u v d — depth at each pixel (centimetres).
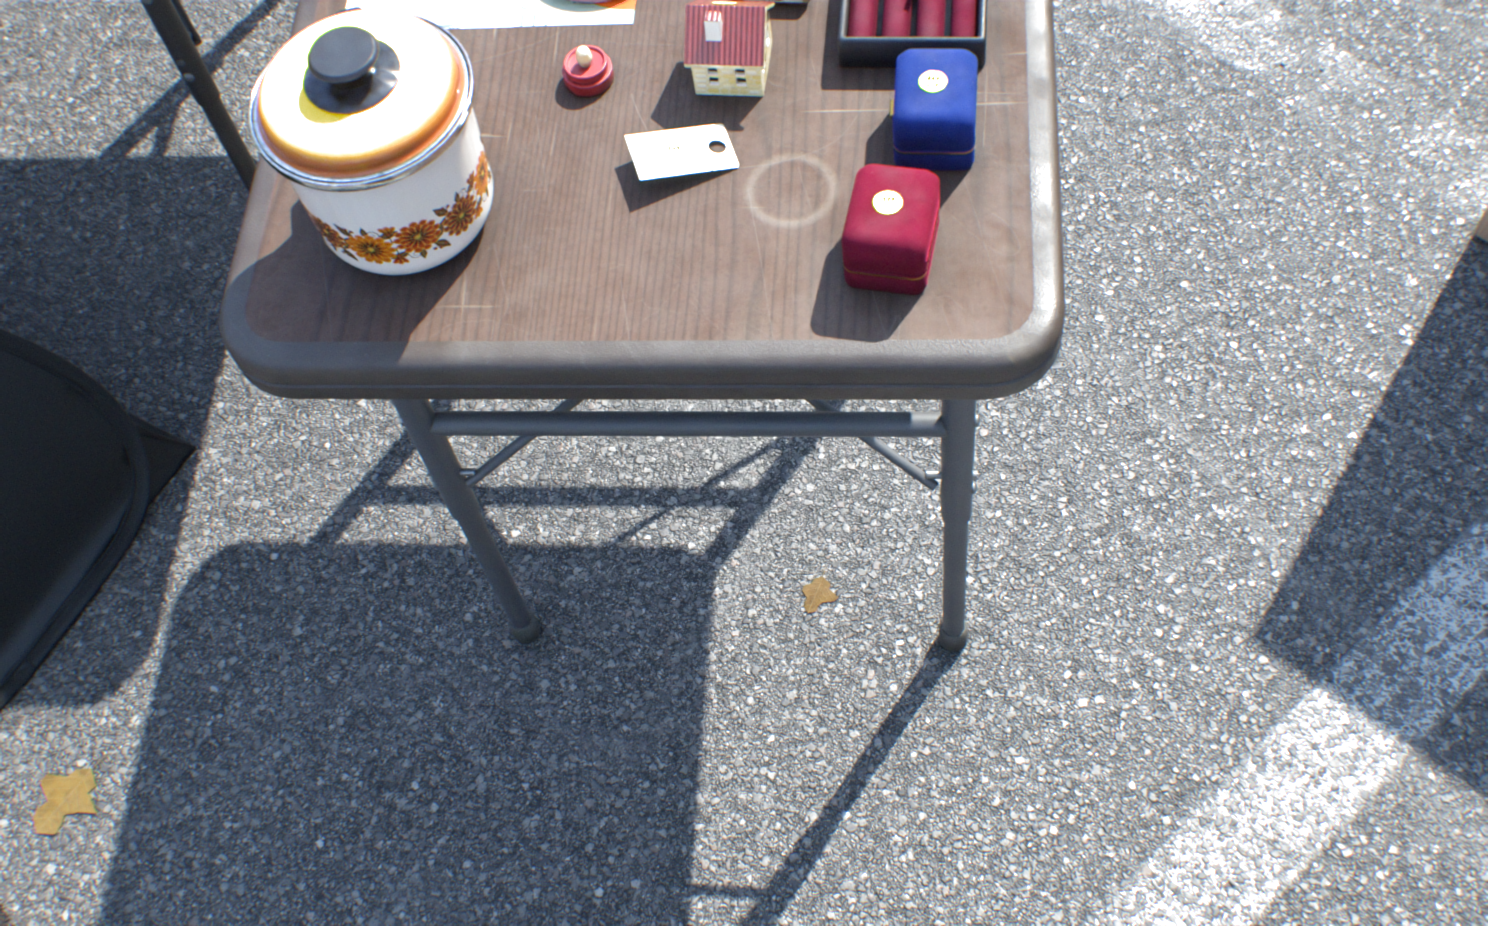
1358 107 215.9
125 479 201.1
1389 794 172.6
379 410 208.2
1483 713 175.7
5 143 236.6
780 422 147.0
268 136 113.6
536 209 126.6
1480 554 184.4
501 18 136.6
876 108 128.1
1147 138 216.9
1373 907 167.3
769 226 123.6
